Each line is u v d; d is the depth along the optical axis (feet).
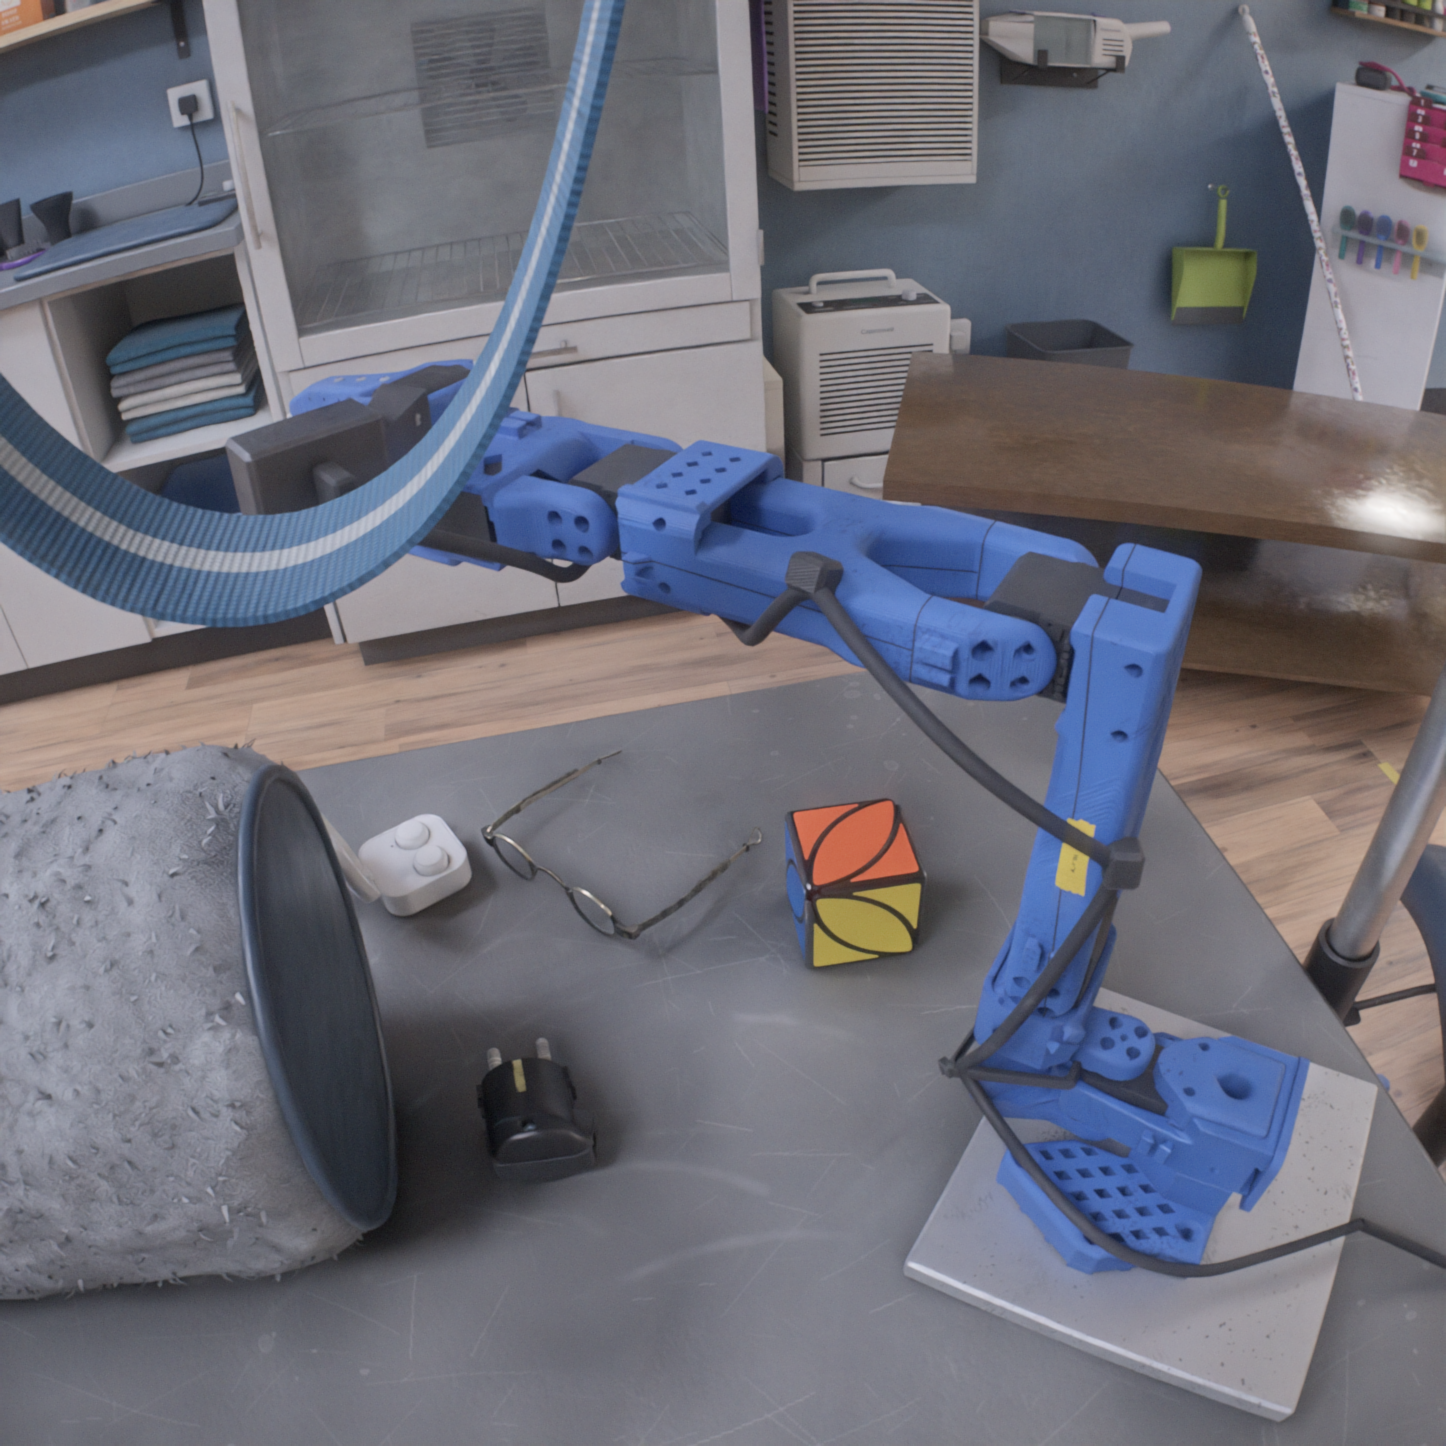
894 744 2.051
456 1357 1.166
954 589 1.018
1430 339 7.005
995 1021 1.137
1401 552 4.737
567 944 1.704
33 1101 0.894
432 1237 1.301
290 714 6.402
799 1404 1.111
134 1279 1.006
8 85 5.356
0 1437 1.005
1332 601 5.892
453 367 1.202
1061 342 8.163
